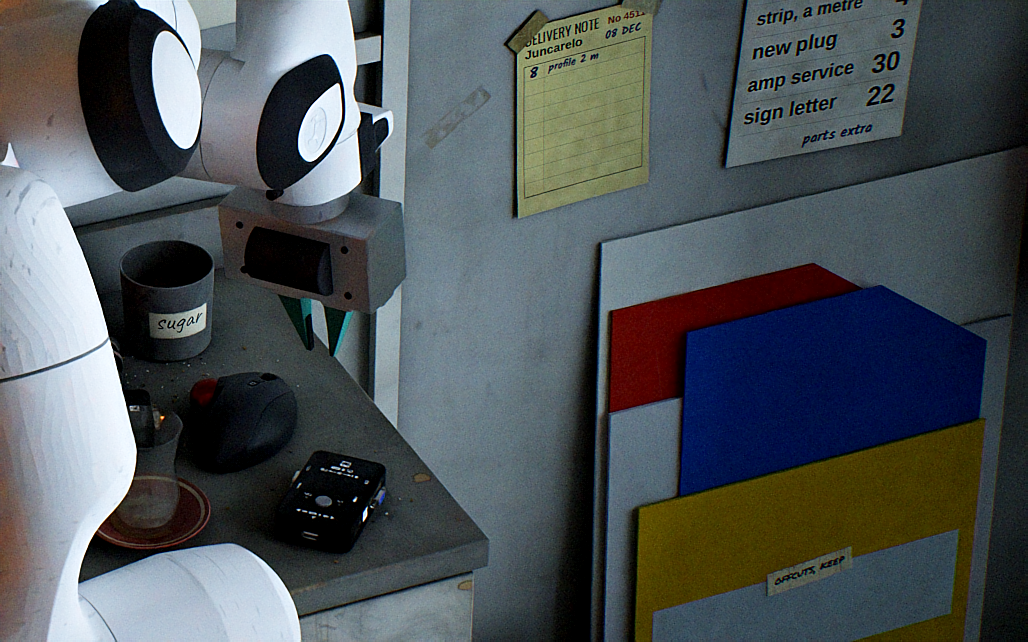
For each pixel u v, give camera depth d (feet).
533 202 8.584
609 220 8.750
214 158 6.084
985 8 8.861
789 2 8.554
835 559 9.611
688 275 8.945
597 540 9.289
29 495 4.677
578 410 9.111
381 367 8.646
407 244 8.512
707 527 9.347
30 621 4.673
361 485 7.039
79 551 4.704
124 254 7.795
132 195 8.062
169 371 7.730
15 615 4.678
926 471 9.591
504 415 9.007
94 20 4.842
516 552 9.337
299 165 6.074
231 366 7.738
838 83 8.787
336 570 6.875
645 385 9.059
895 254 9.212
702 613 9.505
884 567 9.715
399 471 7.244
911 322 9.299
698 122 8.678
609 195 8.698
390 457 7.303
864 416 9.405
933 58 8.890
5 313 4.635
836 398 9.326
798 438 9.343
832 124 8.861
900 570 9.748
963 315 9.433
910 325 9.303
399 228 6.559
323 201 6.429
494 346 8.843
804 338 9.165
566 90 8.419
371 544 6.964
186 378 7.693
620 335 8.934
